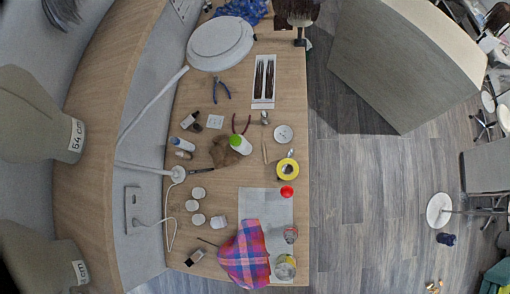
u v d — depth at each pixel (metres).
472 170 1.444
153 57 0.655
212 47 0.409
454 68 0.822
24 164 0.113
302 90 0.855
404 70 1.167
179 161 0.766
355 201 1.571
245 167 0.764
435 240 1.431
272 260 0.661
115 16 0.322
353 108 1.801
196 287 1.316
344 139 1.720
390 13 0.919
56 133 0.151
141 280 0.445
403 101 1.392
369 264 1.405
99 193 0.204
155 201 0.670
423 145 1.702
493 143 1.175
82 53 0.293
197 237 0.679
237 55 0.418
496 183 1.086
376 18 1.027
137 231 0.507
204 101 0.842
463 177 1.586
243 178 0.752
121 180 0.487
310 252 1.452
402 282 1.326
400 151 1.687
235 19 0.433
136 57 0.287
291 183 0.748
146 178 0.631
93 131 0.233
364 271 1.387
